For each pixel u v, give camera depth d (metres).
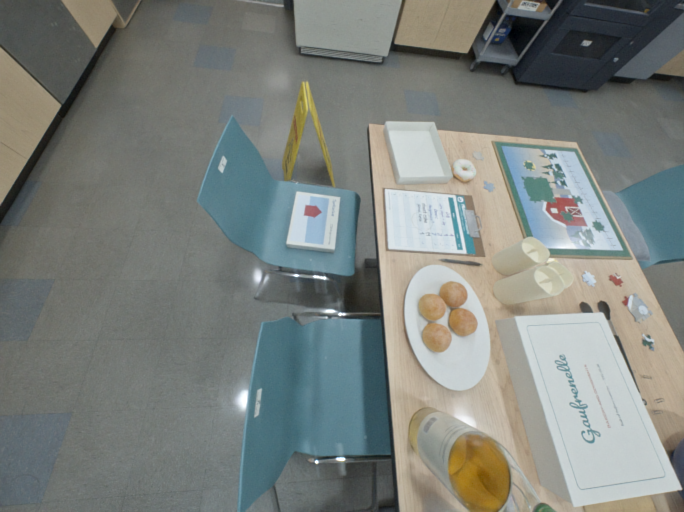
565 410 0.524
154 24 2.092
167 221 1.427
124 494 0.970
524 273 0.601
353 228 1.054
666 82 2.757
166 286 1.289
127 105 1.721
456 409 0.565
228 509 0.989
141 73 1.855
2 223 1.313
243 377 1.172
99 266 1.287
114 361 1.135
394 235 0.718
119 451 1.017
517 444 0.552
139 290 1.265
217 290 1.312
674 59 2.476
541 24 2.086
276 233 0.992
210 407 1.111
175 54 1.980
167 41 2.028
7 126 1.261
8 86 1.260
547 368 0.554
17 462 0.969
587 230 0.807
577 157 0.946
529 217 0.799
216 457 1.047
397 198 0.771
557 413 0.520
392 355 0.594
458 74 2.339
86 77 1.760
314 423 0.758
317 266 0.953
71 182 1.450
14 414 1.023
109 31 1.951
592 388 0.548
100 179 1.479
